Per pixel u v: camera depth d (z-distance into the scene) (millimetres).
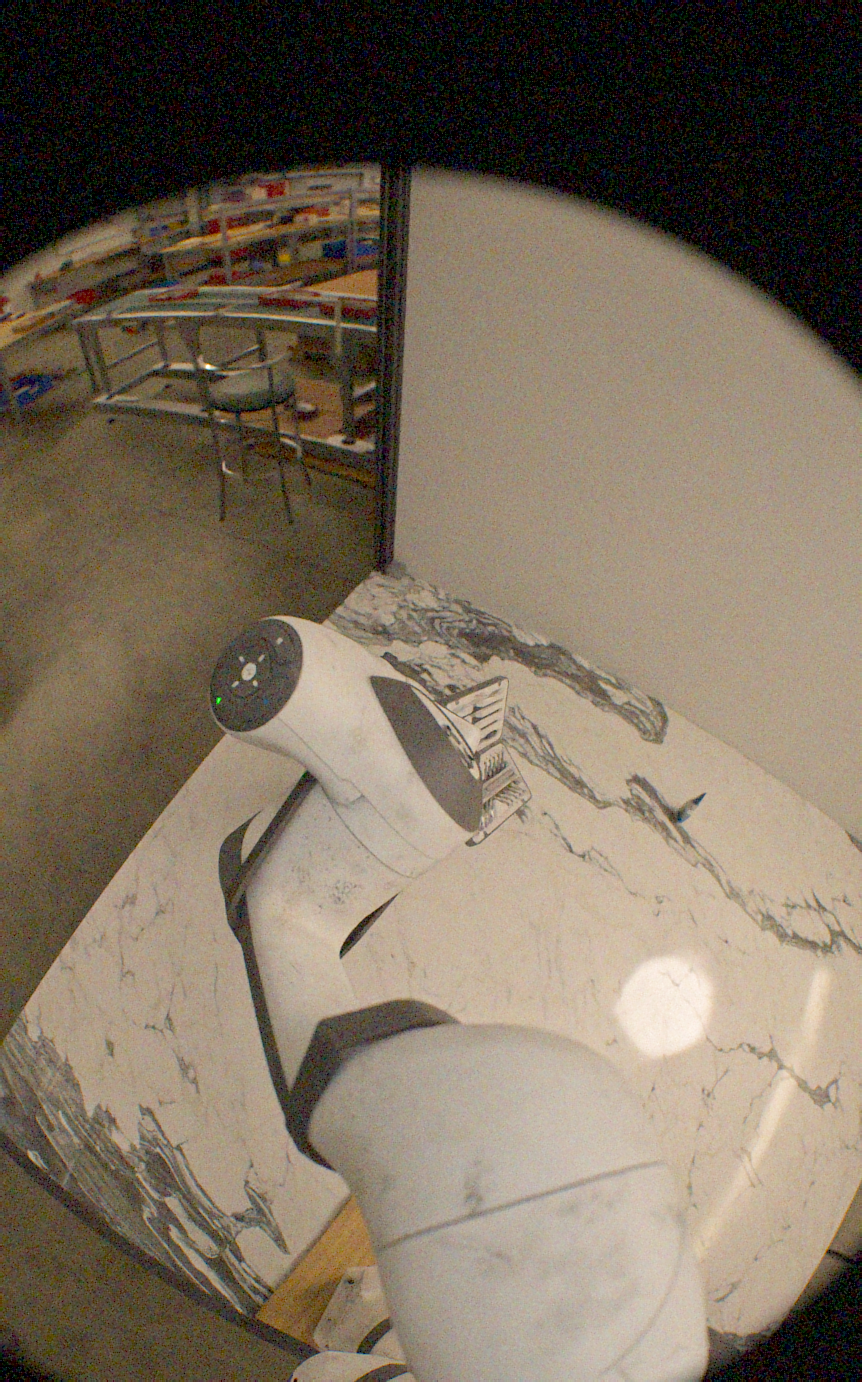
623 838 914
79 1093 745
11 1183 1373
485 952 844
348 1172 190
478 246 459
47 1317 1161
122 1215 670
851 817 888
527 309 524
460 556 1015
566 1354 97
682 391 514
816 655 704
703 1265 618
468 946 847
